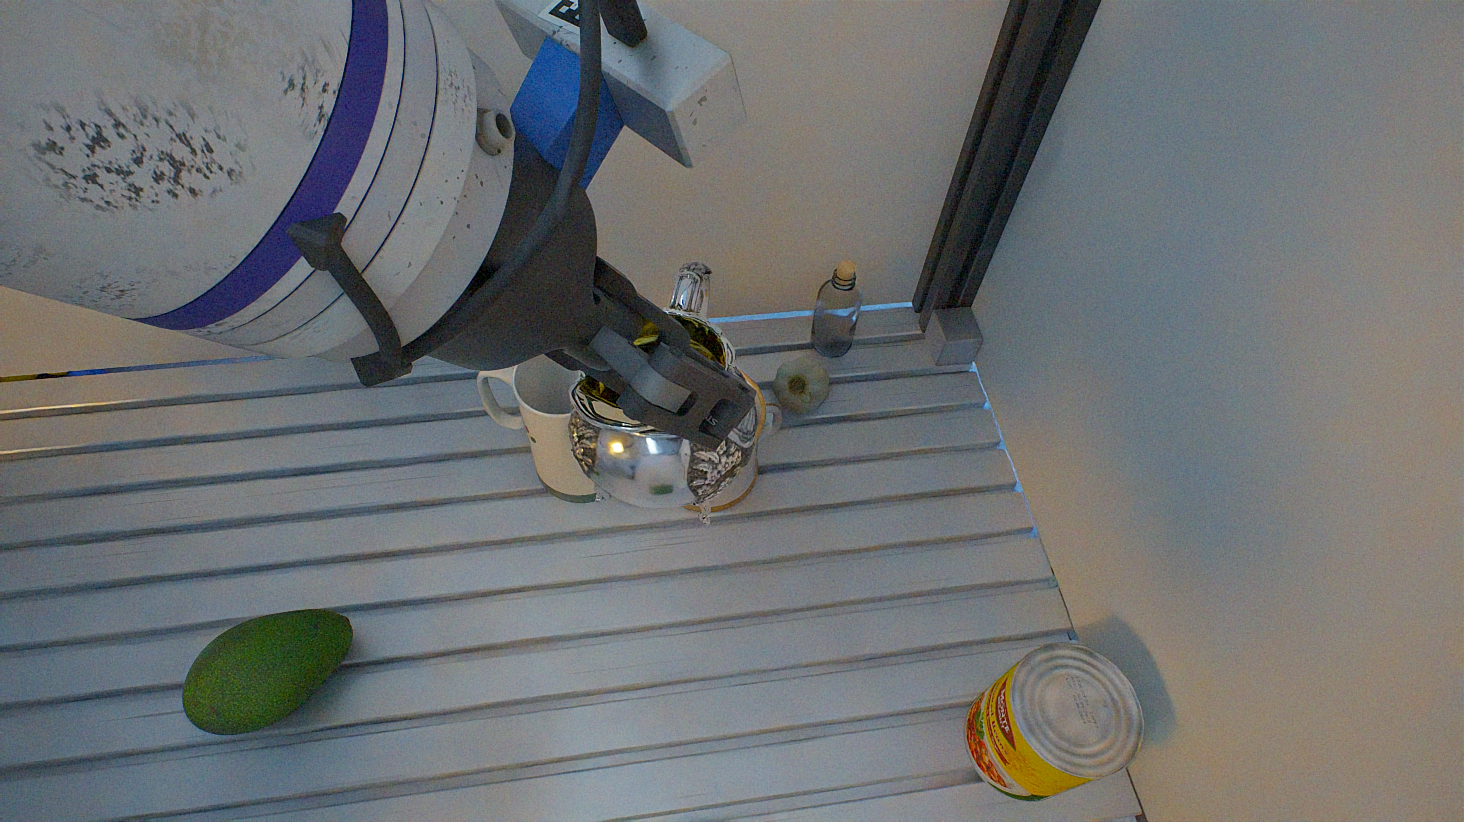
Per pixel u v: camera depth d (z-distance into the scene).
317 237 0.151
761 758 0.521
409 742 0.519
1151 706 0.491
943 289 0.680
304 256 0.156
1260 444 0.381
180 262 0.143
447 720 0.539
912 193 0.635
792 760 0.521
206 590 0.572
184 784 0.501
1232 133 0.379
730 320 1.724
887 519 0.623
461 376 0.694
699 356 0.291
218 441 0.655
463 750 0.518
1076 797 0.515
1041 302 0.581
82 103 0.116
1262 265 0.369
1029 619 0.581
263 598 0.570
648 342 0.392
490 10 0.466
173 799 0.496
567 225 0.228
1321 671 0.357
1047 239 0.563
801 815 0.503
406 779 0.508
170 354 0.674
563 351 0.253
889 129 0.578
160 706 0.527
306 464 0.633
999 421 0.672
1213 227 0.398
